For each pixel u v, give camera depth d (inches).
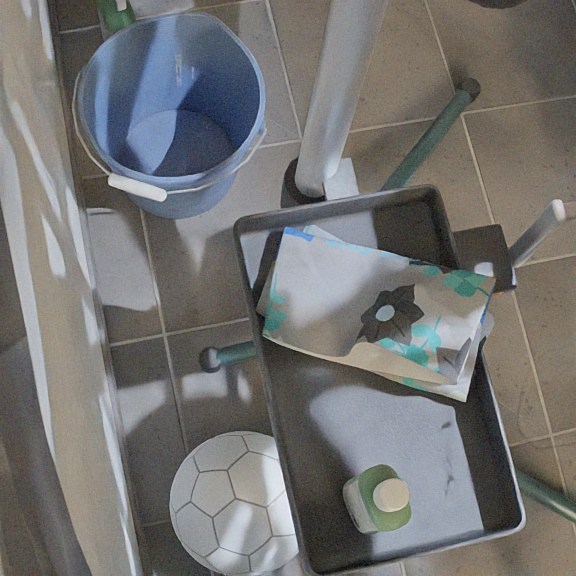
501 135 69.88
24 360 9.75
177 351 64.18
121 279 65.29
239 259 31.57
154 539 60.74
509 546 61.84
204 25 60.10
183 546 56.20
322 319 32.11
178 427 62.80
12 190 33.27
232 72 61.86
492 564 61.46
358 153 68.80
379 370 31.66
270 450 55.60
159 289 65.25
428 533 30.81
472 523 30.97
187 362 64.02
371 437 31.57
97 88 60.09
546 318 66.26
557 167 69.46
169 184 56.49
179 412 63.14
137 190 56.46
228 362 62.77
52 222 45.29
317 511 30.81
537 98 70.93
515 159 69.42
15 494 8.06
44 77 54.88
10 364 8.94
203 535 53.80
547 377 65.11
